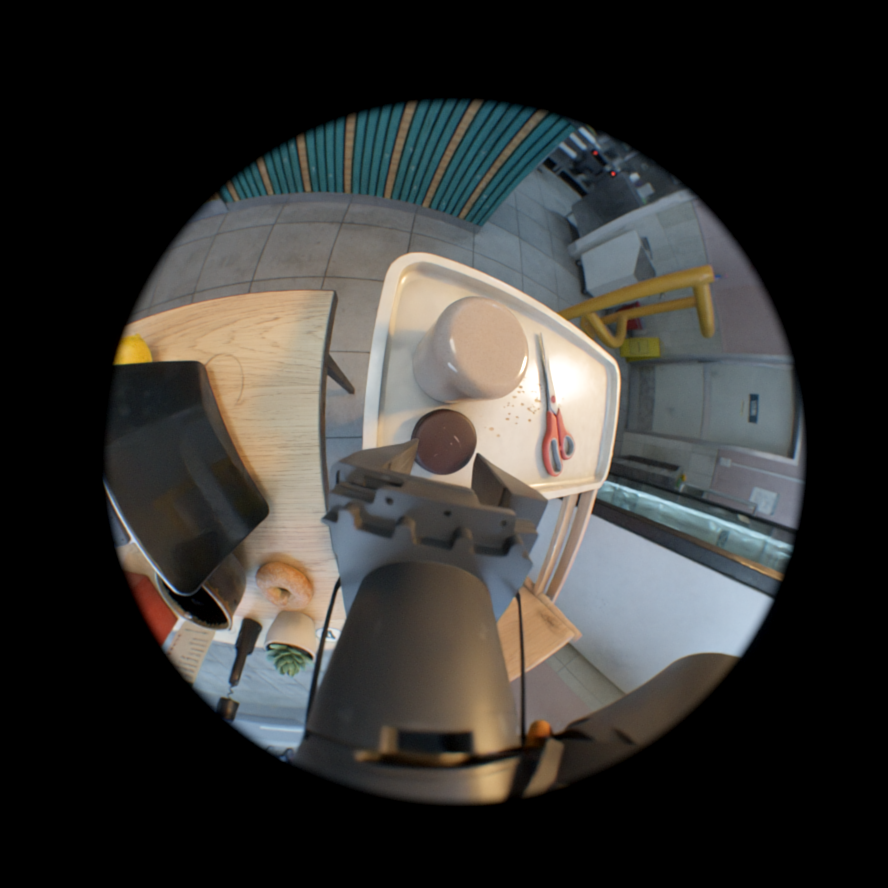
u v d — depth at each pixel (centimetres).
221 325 10.7
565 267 116.6
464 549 6.0
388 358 16.5
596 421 32.6
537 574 73.3
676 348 121.1
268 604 17.8
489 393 12.8
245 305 11.5
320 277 59.8
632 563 38.0
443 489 7.4
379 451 9.5
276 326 14.2
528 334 22.4
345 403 79.4
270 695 67.5
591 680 34.1
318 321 16.2
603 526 48.8
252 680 59.8
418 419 18.9
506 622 33.1
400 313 16.0
